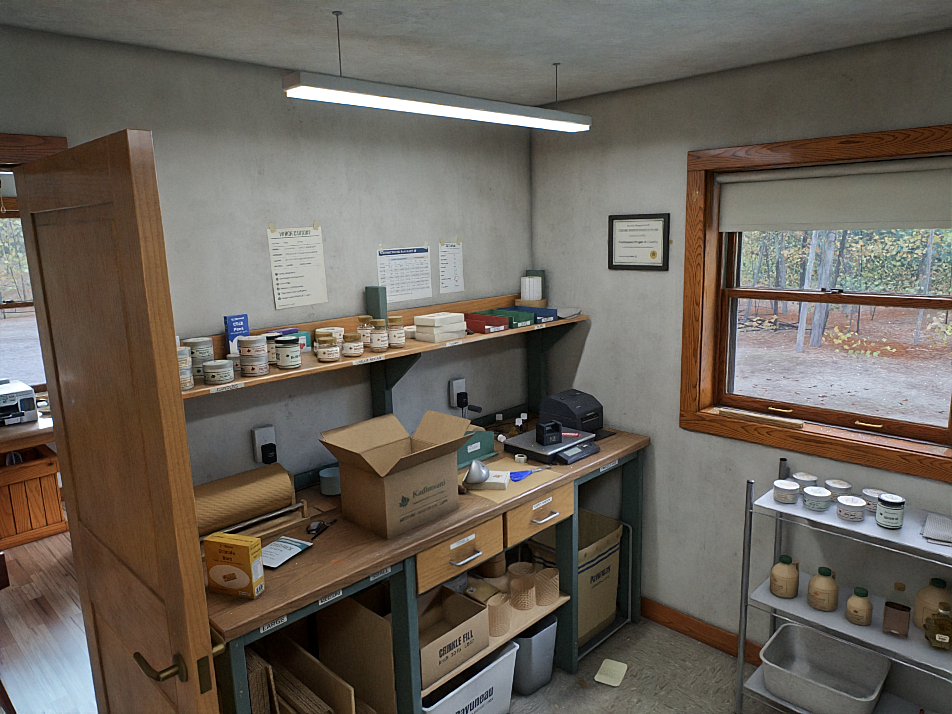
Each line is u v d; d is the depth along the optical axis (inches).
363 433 91.18
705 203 104.62
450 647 88.91
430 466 85.06
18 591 140.53
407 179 107.29
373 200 103.13
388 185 104.79
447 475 87.48
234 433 91.43
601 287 120.81
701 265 106.09
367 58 86.22
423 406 115.38
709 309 109.25
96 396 61.83
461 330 101.01
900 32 81.16
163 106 80.20
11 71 69.40
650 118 109.01
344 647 93.76
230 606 67.83
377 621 86.50
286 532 84.08
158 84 79.52
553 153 123.64
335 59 86.25
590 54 87.48
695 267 106.78
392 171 105.02
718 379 113.31
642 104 109.61
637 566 120.70
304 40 77.19
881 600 93.41
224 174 86.34
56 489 166.34
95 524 69.40
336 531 83.96
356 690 93.26
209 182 85.10
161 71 79.59
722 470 109.77
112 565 66.74
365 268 103.54
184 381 72.29
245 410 92.18
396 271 107.81
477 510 88.93
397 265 107.82
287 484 86.29
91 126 75.11
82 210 56.78
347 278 101.42
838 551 98.76
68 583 143.19
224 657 66.53
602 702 103.18
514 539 94.16
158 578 57.34
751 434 104.56
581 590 112.30
